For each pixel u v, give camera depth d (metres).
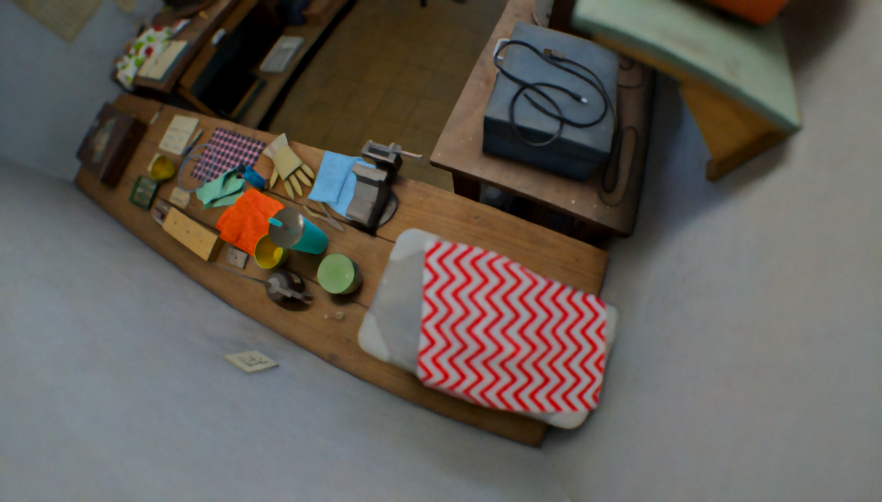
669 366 0.410
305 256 0.868
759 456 0.192
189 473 0.225
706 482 0.237
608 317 0.493
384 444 0.503
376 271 0.849
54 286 0.331
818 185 0.221
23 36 0.567
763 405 0.217
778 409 0.197
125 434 0.212
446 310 0.500
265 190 0.920
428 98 1.826
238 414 0.381
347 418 0.545
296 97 1.897
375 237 0.869
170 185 0.958
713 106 0.320
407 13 2.013
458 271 0.521
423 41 1.937
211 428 0.316
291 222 0.698
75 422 0.176
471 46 1.906
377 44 1.955
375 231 0.872
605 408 0.542
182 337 0.498
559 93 0.634
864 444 0.105
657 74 0.849
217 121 1.002
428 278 0.522
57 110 0.841
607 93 0.624
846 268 0.170
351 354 0.805
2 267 0.255
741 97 0.249
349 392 0.676
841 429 0.127
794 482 0.144
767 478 0.171
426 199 0.884
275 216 0.704
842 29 0.182
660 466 0.321
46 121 0.805
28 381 0.166
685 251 0.481
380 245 0.863
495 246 0.847
